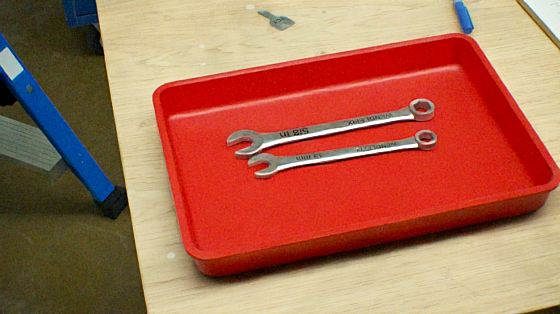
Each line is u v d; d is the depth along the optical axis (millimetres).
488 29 1103
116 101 1036
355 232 831
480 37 1092
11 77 1766
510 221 881
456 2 1129
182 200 865
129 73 1071
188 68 1073
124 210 2236
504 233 870
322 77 1022
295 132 970
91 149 2399
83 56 2690
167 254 870
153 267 859
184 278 849
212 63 1078
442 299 818
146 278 850
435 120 985
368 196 909
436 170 931
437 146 956
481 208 859
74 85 2594
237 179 934
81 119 2487
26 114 2512
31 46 2738
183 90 993
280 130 984
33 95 1838
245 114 1005
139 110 1023
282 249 834
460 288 826
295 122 992
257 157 946
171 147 932
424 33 1102
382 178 926
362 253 861
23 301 2046
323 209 899
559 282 825
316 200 908
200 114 1008
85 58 2682
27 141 2054
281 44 1098
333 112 1002
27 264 2124
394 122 986
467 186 913
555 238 863
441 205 896
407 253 858
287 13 1144
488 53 1070
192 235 865
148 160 964
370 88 1028
